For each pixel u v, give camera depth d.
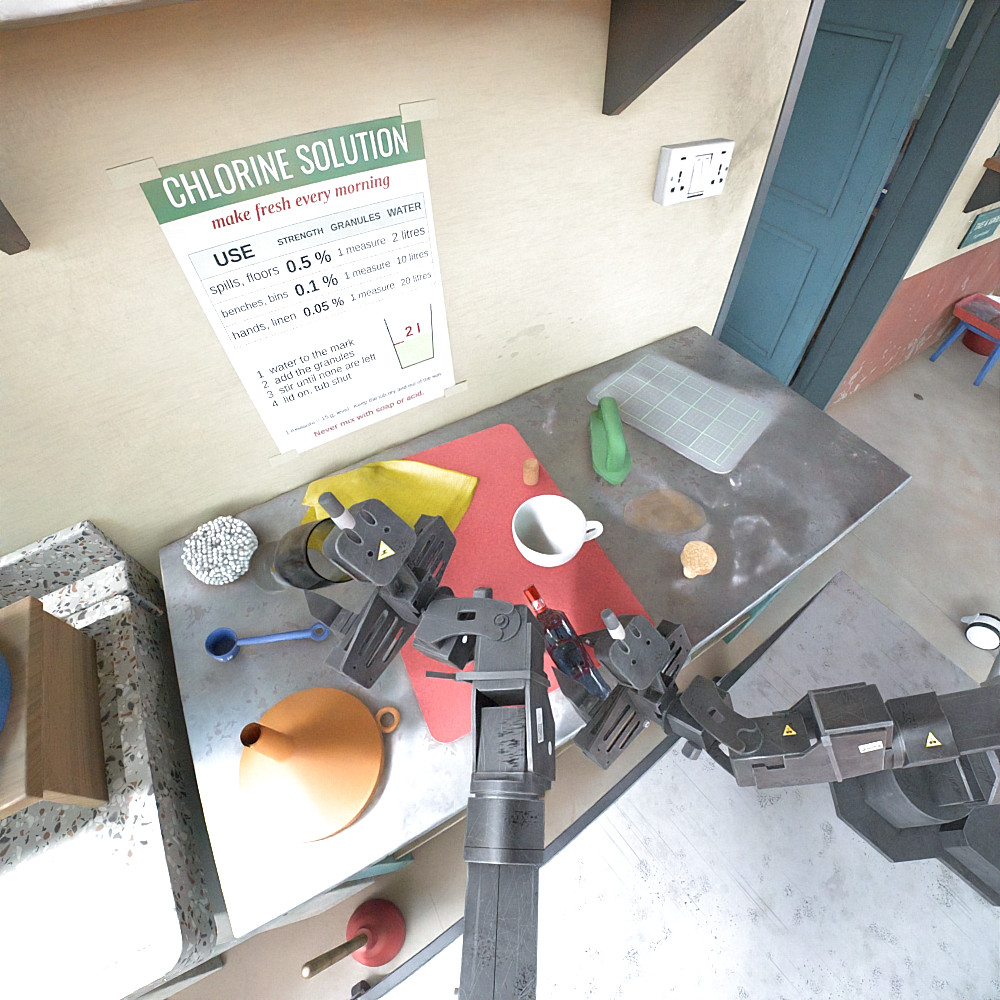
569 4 0.477
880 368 2.073
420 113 0.484
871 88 1.270
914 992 0.420
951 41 2.102
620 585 0.628
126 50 0.332
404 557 0.315
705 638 0.583
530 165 0.595
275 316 0.556
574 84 0.546
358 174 0.497
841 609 0.724
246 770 0.466
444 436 0.821
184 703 0.540
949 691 0.629
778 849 0.525
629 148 0.649
